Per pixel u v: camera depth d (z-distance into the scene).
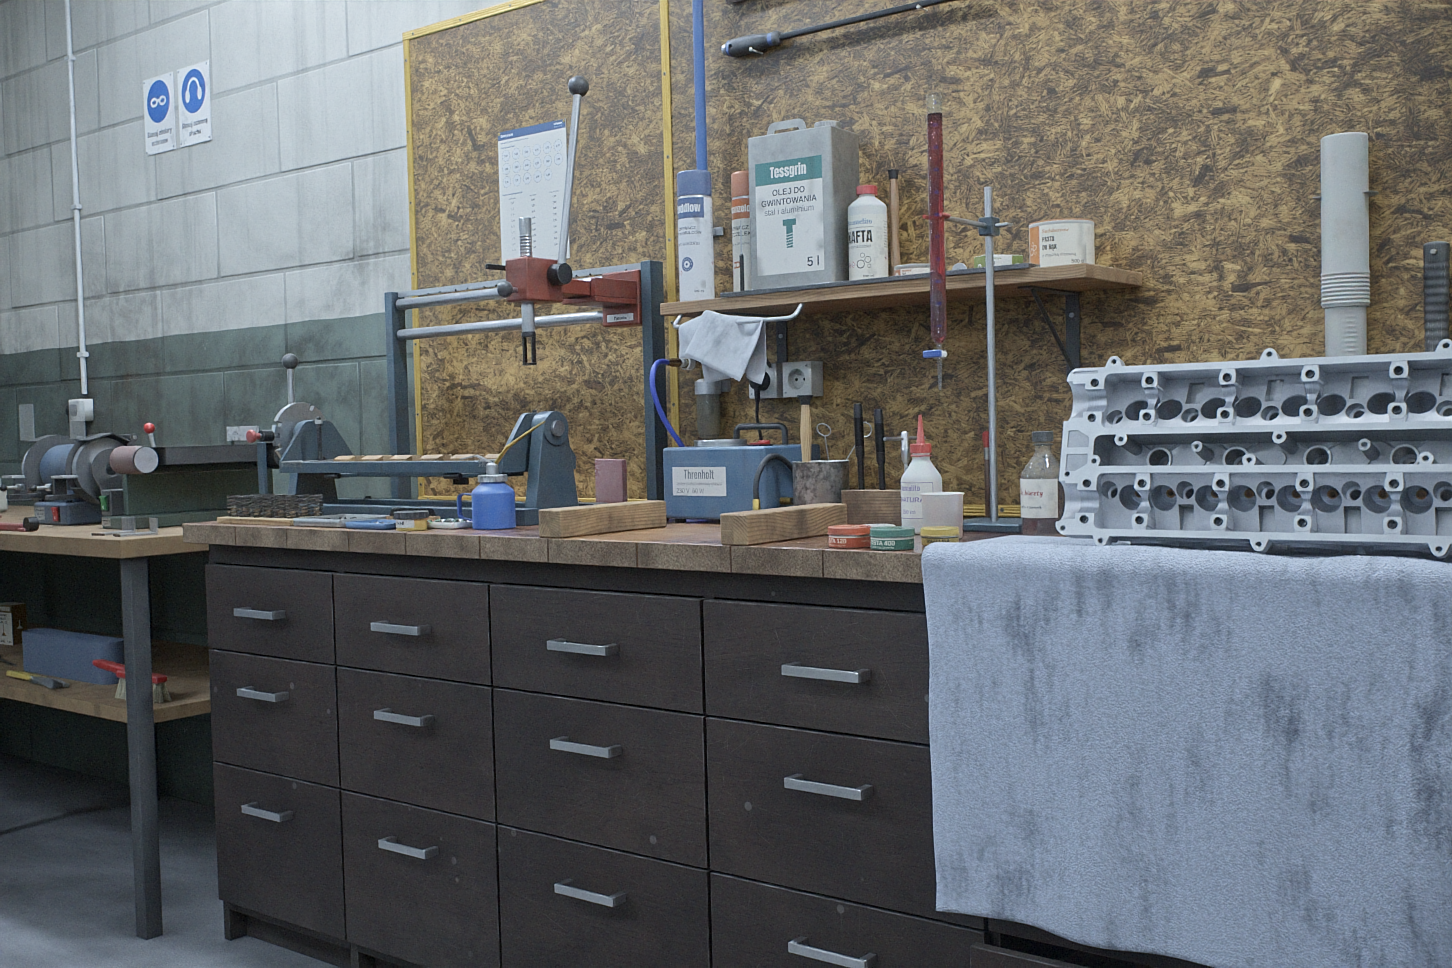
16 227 4.619
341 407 3.618
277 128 3.731
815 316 2.686
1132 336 2.306
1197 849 1.640
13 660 3.768
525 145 3.136
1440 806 1.464
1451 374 1.590
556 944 2.354
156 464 3.228
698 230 2.611
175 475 3.381
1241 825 1.598
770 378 2.701
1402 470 1.555
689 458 2.516
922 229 2.535
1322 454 1.690
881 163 2.581
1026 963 1.768
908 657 1.911
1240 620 1.593
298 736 2.771
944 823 1.829
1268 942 1.587
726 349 2.491
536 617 2.347
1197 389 1.750
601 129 2.998
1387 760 1.499
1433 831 1.468
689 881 2.169
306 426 3.082
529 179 3.133
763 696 2.065
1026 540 1.947
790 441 2.735
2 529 3.329
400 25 3.408
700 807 2.148
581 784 2.301
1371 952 1.515
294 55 3.670
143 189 4.141
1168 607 1.644
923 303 2.516
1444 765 1.462
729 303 2.533
